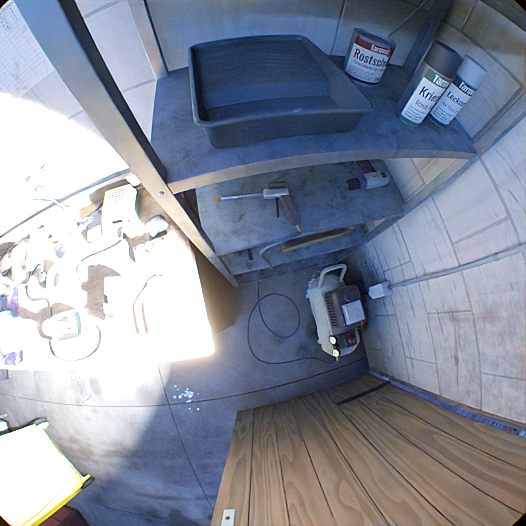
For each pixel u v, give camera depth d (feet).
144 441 3.942
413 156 1.114
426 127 1.112
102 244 2.230
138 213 2.330
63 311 2.009
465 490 0.608
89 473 3.374
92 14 0.540
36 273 2.117
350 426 2.587
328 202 2.309
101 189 2.208
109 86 0.411
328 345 3.903
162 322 2.030
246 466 2.180
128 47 0.950
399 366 3.262
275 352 4.656
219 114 1.048
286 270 4.725
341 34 1.181
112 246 2.225
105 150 1.868
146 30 0.781
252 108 1.062
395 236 2.914
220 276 5.075
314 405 3.704
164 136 1.020
